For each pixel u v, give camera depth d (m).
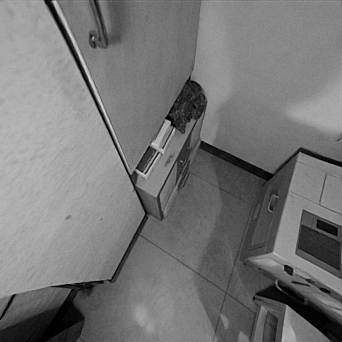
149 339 1.239
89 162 0.578
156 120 0.928
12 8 0.309
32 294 0.930
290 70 0.934
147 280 1.356
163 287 1.340
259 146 1.390
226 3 0.868
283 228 0.935
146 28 0.588
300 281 1.015
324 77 0.904
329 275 0.868
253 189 1.603
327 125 1.053
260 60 0.961
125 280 1.358
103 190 0.719
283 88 1.007
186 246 1.437
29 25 0.327
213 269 1.379
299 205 0.977
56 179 0.486
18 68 0.330
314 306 1.192
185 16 0.799
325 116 1.022
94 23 0.420
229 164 1.692
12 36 0.315
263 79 1.021
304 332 0.943
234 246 1.436
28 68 0.341
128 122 0.694
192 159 1.609
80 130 0.495
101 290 1.339
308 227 0.934
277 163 1.431
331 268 0.874
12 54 0.320
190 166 1.688
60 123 0.433
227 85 1.149
